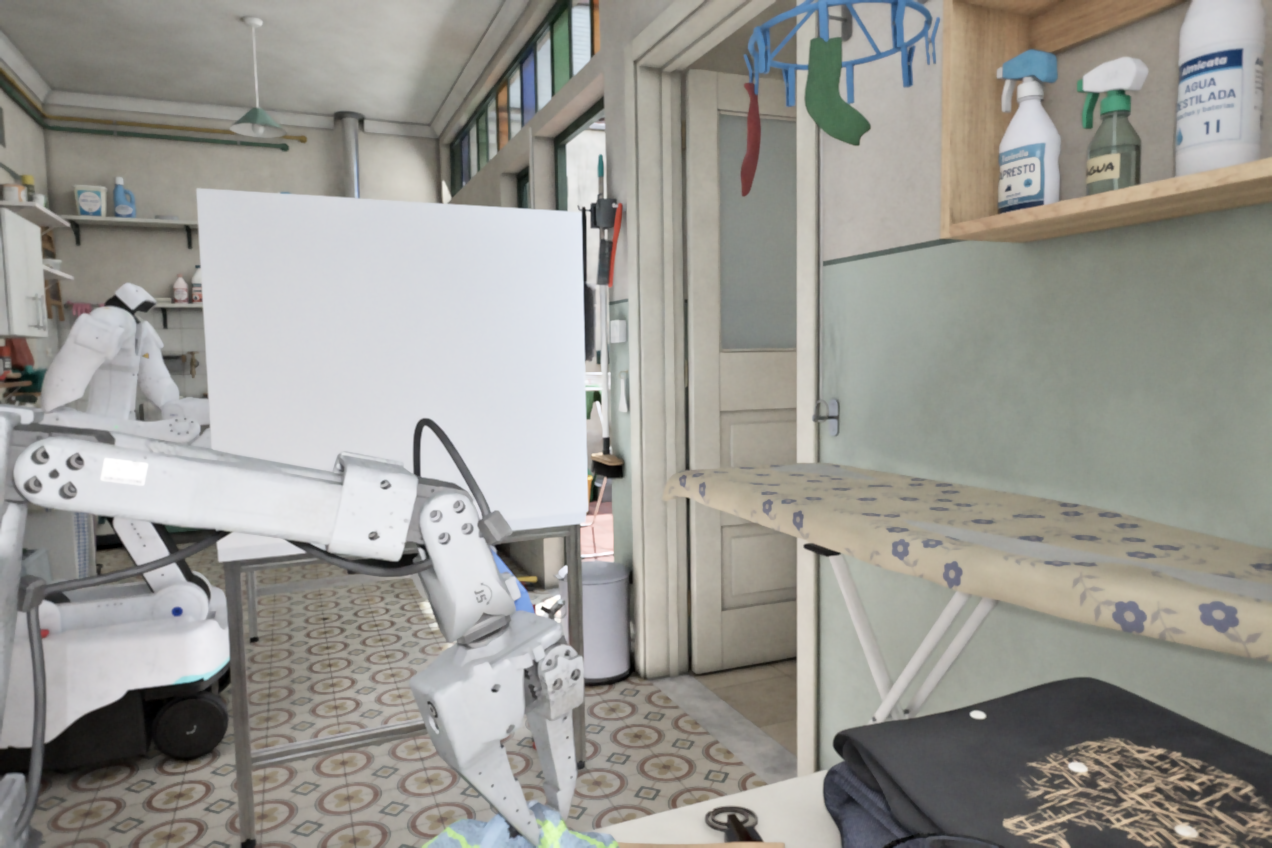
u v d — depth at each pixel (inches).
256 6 152.76
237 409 70.32
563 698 14.46
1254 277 39.34
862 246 65.78
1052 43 48.24
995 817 17.37
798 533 47.03
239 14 156.13
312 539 12.29
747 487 53.67
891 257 62.71
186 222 203.79
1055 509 44.77
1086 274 47.56
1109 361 46.48
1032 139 45.11
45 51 172.83
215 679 92.45
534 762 88.60
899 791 18.36
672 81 106.28
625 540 116.18
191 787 84.54
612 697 105.23
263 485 11.92
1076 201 40.42
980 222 46.02
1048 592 32.82
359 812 79.33
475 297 78.29
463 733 13.55
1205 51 36.20
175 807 80.77
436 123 226.80
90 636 87.15
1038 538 38.33
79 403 204.73
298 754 75.12
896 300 62.42
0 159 166.07
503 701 13.67
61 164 199.96
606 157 115.98
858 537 41.89
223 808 80.44
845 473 60.49
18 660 85.31
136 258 207.47
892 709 49.24
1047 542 37.58
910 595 62.53
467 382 78.50
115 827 77.44
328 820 78.03
